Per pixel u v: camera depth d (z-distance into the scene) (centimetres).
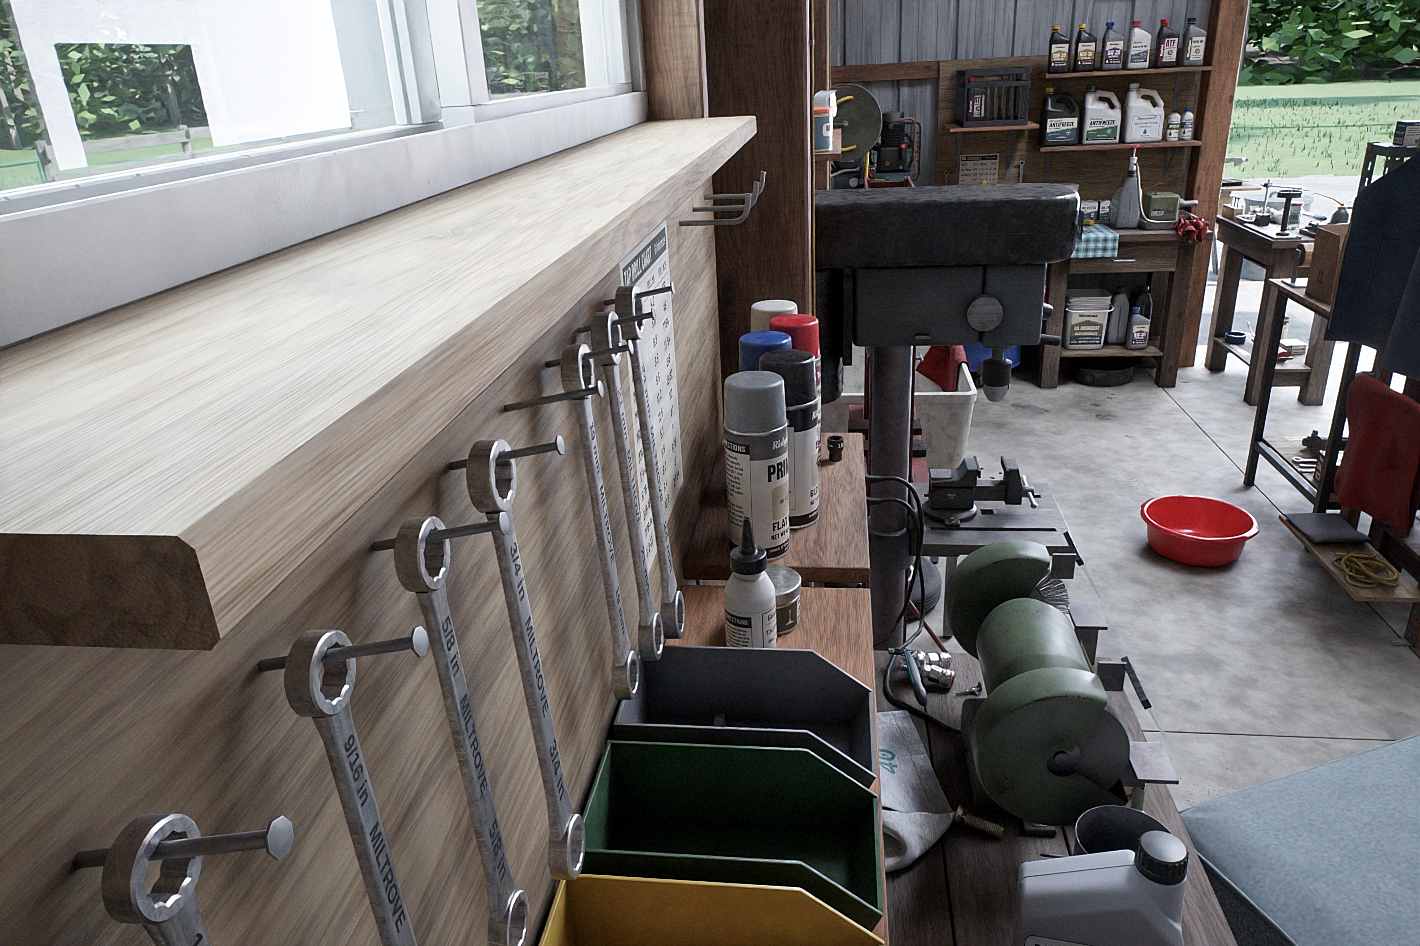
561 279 28.8
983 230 159.7
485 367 22.7
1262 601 331.0
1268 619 320.7
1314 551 324.7
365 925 34.8
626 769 69.4
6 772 19.8
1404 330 285.2
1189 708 280.5
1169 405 510.1
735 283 138.6
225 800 26.8
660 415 91.2
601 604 69.0
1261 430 405.4
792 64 126.4
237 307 25.0
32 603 13.2
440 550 36.0
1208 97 511.7
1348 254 307.8
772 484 101.0
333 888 32.6
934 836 117.5
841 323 176.5
